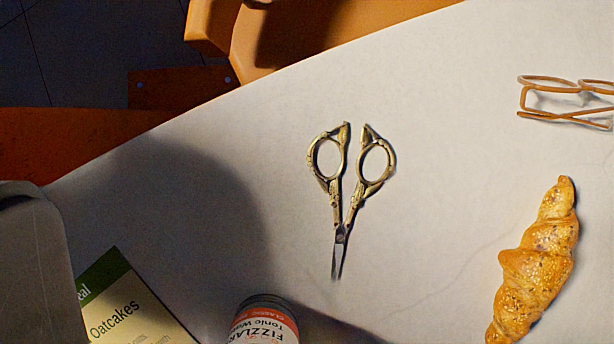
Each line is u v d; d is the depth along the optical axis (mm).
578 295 304
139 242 282
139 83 1125
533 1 262
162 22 1120
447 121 275
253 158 275
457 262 292
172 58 1139
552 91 235
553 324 307
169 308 291
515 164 282
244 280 289
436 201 284
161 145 271
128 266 280
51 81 1130
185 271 286
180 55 1139
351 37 520
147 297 285
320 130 273
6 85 1122
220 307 292
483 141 278
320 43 520
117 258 279
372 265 290
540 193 286
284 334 239
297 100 270
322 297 293
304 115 271
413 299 296
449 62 268
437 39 266
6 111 321
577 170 285
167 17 1118
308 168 277
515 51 268
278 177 277
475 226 288
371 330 299
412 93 271
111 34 1117
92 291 283
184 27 1126
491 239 290
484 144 279
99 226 279
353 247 287
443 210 285
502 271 295
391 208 284
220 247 284
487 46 267
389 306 296
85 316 287
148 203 277
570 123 278
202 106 268
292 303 293
